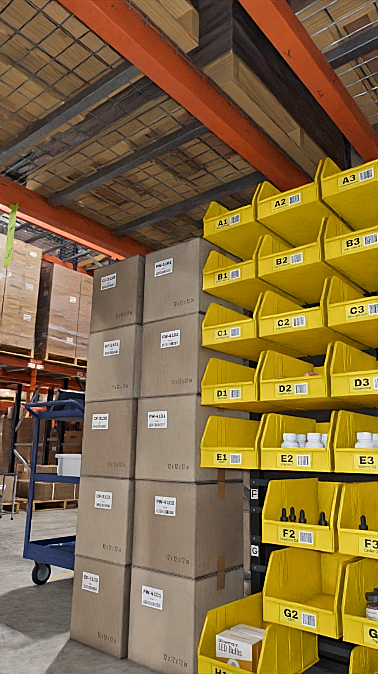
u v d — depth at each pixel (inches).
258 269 63.93
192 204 92.02
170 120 72.94
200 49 70.48
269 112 76.11
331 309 56.16
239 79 69.57
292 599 59.03
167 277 81.31
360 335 60.11
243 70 67.94
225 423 68.78
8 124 80.16
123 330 84.58
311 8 58.16
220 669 56.33
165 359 78.00
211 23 70.04
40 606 94.99
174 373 76.12
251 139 69.95
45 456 318.65
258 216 65.43
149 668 68.35
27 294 258.85
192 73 60.26
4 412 536.21
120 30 51.06
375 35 54.92
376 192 58.25
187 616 66.19
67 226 95.55
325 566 65.41
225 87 65.32
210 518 70.95
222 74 65.70
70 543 114.54
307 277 63.65
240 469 78.37
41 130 71.76
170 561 69.80
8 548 151.22
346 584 50.36
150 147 76.64
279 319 60.28
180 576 68.26
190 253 78.97
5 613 90.46
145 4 53.51
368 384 51.81
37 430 115.91
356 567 52.66
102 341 87.59
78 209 98.85
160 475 73.80
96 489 81.06
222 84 65.16
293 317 59.09
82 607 78.26
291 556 60.18
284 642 58.19
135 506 75.96
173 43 58.28
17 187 88.79
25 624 84.90
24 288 257.92
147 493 74.93
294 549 60.96
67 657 71.57
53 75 69.55
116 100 82.05
